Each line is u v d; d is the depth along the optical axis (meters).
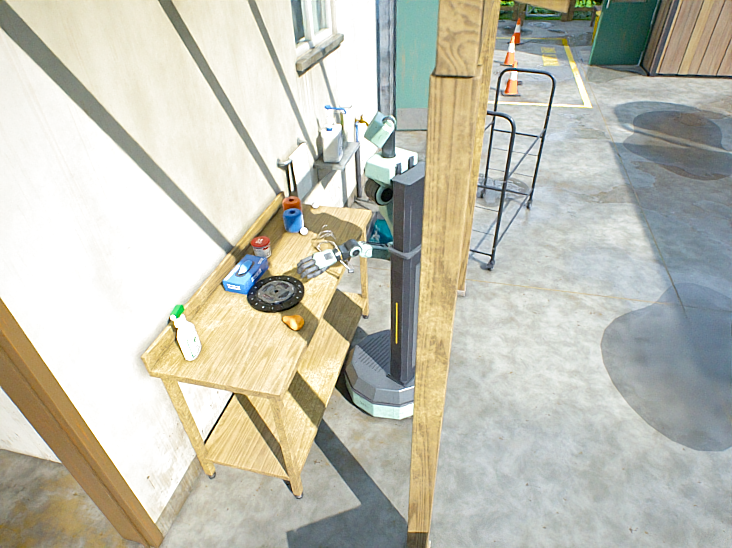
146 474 2.057
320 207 2.987
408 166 2.012
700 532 2.210
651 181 5.059
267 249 2.523
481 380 2.967
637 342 3.189
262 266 2.416
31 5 1.288
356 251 2.232
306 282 2.373
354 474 2.490
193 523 2.310
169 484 2.240
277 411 1.933
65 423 1.604
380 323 3.410
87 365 1.649
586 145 5.882
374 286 3.754
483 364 3.072
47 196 1.411
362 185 5.137
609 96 7.396
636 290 3.623
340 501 2.376
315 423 2.512
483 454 2.561
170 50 1.856
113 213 1.675
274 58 2.729
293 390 2.693
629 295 3.578
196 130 2.089
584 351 3.137
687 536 2.198
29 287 1.392
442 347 1.239
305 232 2.707
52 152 1.408
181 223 2.070
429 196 0.976
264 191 2.825
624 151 5.704
